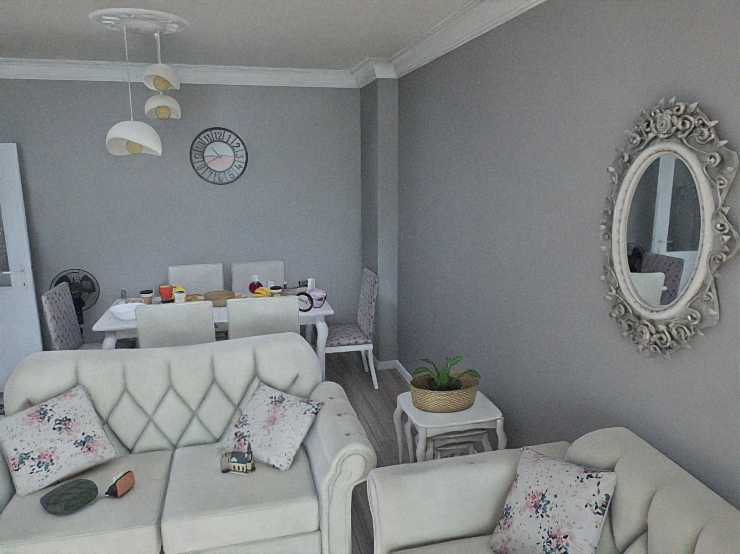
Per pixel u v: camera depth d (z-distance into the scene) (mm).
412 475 2157
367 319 4519
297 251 5307
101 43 3827
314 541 2435
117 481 2343
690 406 1776
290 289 4606
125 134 3163
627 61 1967
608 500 1809
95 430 2611
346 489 2407
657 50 1828
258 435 2684
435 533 2104
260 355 2947
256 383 2957
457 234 3557
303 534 2419
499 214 2981
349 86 5116
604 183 2127
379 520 2088
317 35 3640
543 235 2568
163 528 2231
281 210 5193
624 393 2082
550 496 1916
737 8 1534
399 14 3147
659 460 1797
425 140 4038
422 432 2656
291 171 5146
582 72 2219
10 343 4501
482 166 3149
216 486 2450
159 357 2851
